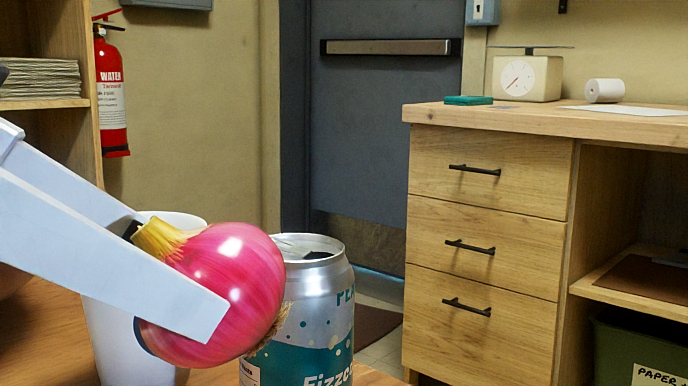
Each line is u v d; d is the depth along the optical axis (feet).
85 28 5.988
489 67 6.946
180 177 8.622
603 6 6.076
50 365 1.523
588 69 6.256
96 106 6.185
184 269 0.664
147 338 0.686
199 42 8.522
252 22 9.162
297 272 1.065
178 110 8.433
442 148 5.281
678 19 5.682
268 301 0.687
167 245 0.704
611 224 5.427
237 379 1.467
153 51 8.019
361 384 1.453
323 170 9.635
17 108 5.647
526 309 5.001
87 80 6.114
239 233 0.701
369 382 1.463
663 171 5.855
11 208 0.541
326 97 9.363
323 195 9.718
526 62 5.765
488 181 5.045
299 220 9.856
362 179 9.148
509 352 5.163
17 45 6.705
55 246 0.561
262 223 9.898
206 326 0.632
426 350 5.726
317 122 9.562
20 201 0.542
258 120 9.538
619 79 5.780
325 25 9.159
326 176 9.613
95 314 1.310
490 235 5.109
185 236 0.713
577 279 4.981
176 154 8.516
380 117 8.757
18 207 0.543
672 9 5.701
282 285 0.717
